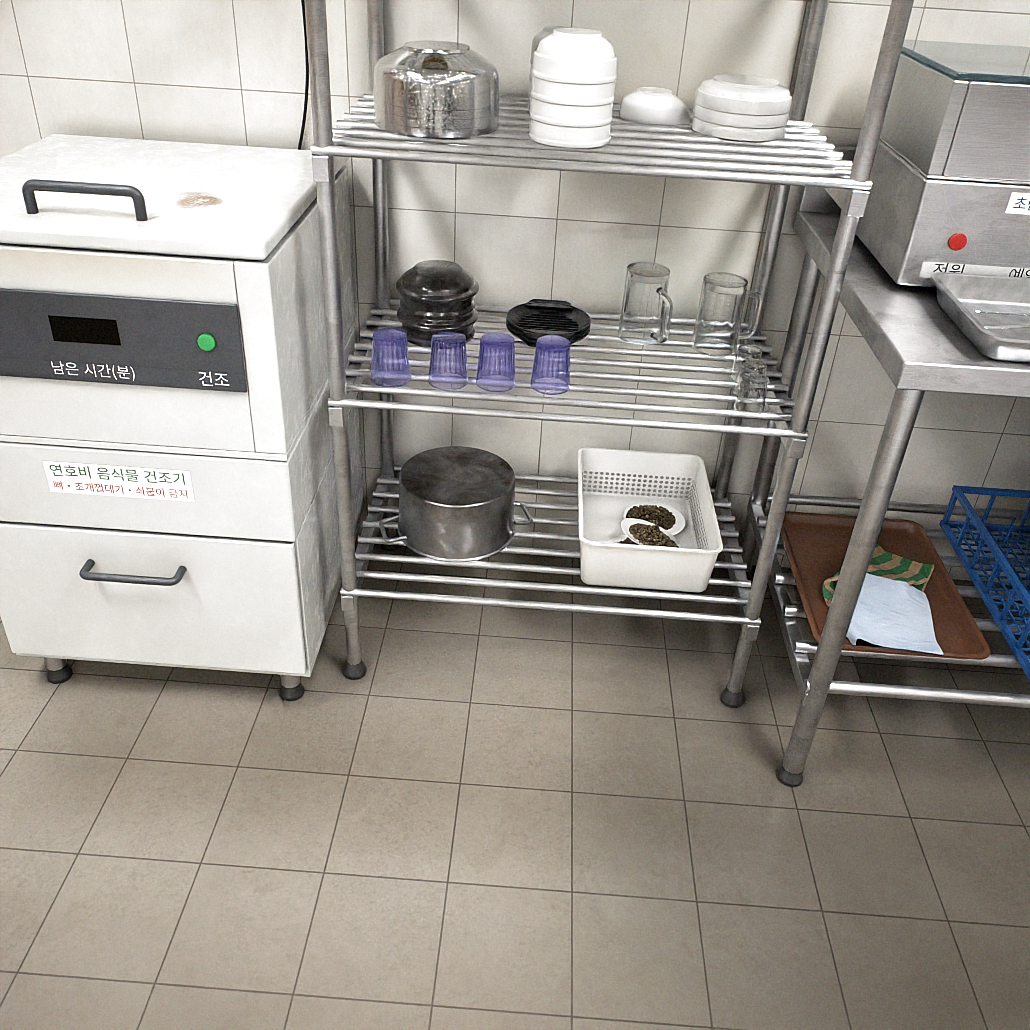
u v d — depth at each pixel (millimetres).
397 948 1414
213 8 1669
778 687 1924
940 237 1385
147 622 1694
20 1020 1300
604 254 1874
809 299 1830
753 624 1762
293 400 1506
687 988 1384
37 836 1545
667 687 1908
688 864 1562
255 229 1351
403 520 1884
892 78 1245
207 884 1488
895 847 1610
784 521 1987
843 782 1724
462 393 1594
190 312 1356
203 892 1476
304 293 1528
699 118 1525
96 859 1515
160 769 1672
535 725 1804
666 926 1466
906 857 1594
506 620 2057
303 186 1548
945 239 1387
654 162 1370
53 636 1725
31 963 1367
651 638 2031
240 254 1315
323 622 1853
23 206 1386
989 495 2131
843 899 1521
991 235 1380
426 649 1967
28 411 1468
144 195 1462
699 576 1786
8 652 1898
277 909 1458
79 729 1740
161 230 1327
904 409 1292
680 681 1924
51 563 1631
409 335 1752
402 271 1916
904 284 1428
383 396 2034
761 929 1470
